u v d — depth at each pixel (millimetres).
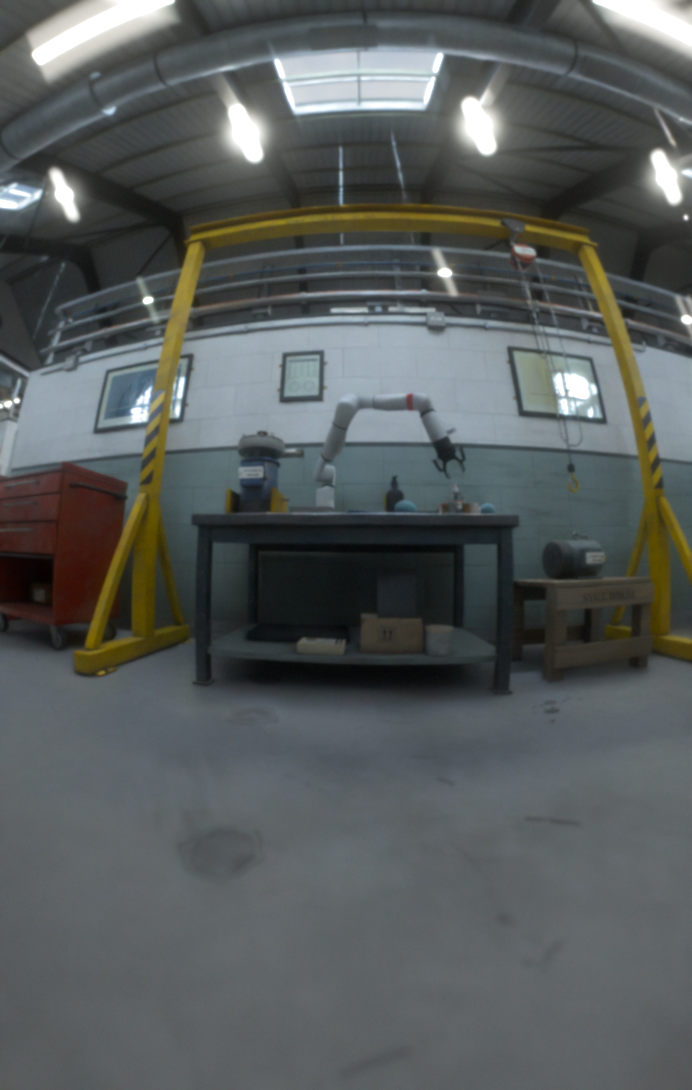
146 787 509
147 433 1541
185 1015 128
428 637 1139
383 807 506
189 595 1932
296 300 2104
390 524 1122
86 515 1487
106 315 2312
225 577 1923
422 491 1869
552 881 278
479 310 2034
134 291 2374
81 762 538
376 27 1195
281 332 2073
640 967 114
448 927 244
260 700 1034
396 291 2027
